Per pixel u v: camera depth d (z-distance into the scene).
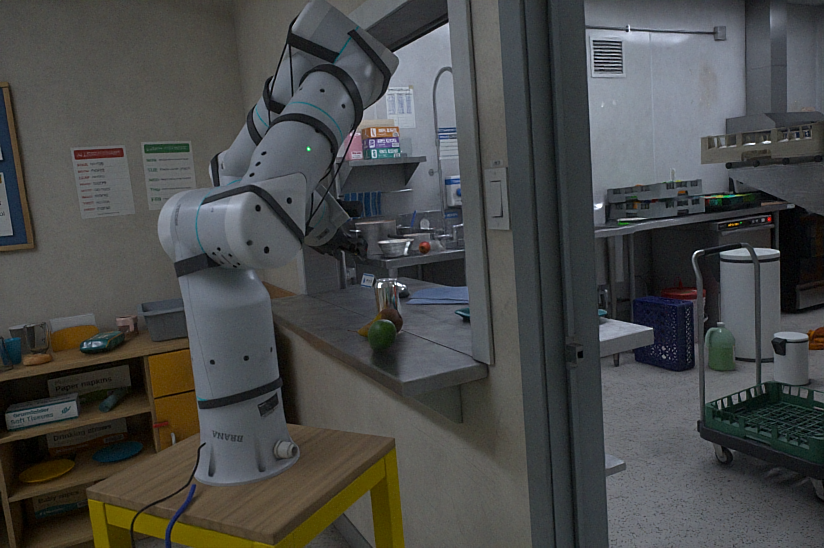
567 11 1.081
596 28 4.706
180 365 2.438
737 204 4.713
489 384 1.304
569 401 1.146
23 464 2.525
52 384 2.477
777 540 2.119
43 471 2.431
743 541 2.129
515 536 1.292
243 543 0.785
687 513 2.329
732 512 2.310
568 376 1.139
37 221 2.569
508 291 1.198
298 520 0.798
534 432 1.162
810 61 5.901
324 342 1.616
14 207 2.519
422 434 1.631
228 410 0.896
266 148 0.899
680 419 3.195
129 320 2.612
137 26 2.679
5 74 2.480
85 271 2.662
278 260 0.852
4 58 2.475
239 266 0.868
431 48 4.096
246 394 0.897
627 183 4.970
